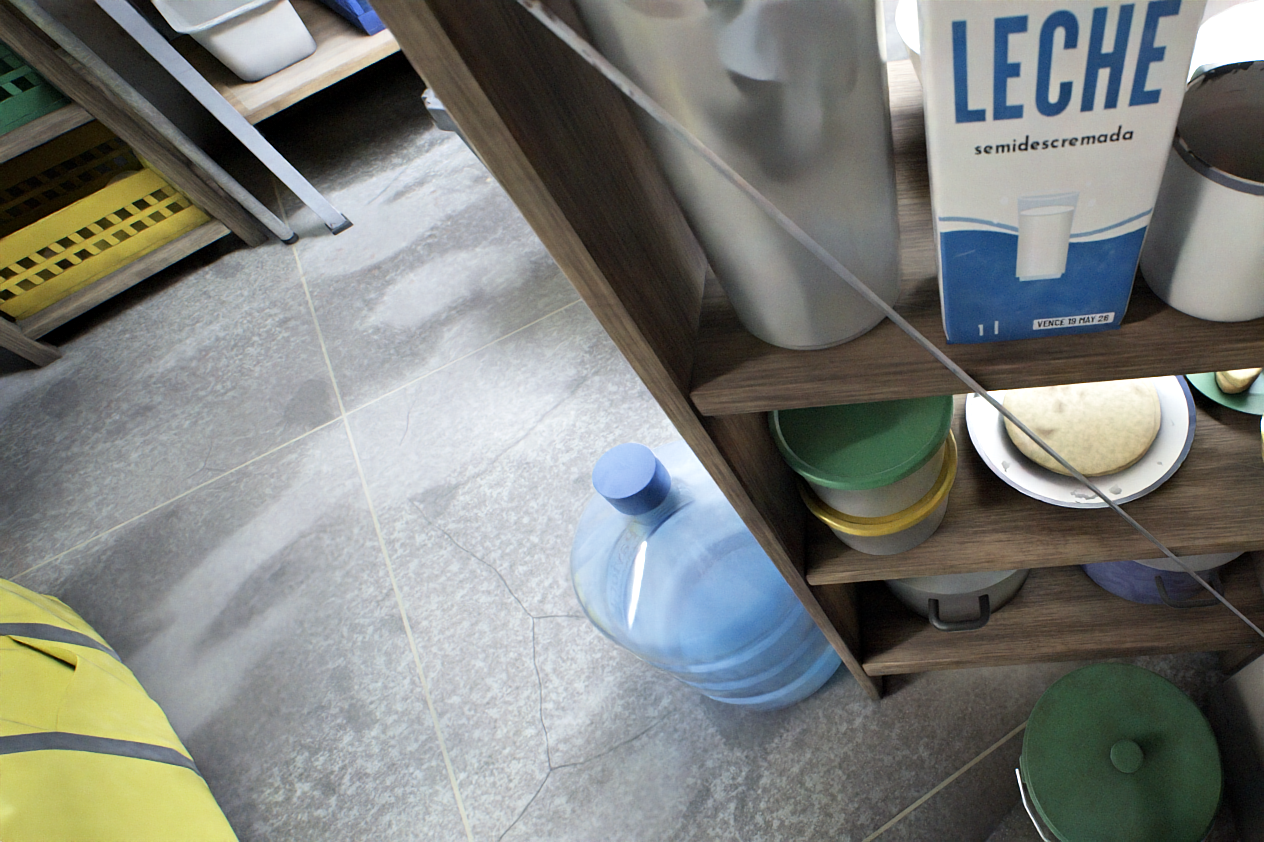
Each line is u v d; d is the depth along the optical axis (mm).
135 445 1327
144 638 1132
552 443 1260
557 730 1014
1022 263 293
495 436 1276
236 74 1432
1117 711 784
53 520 1257
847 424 457
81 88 1262
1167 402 598
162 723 1013
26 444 1347
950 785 942
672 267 332
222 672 1094
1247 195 269
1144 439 573
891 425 454
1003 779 941
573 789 974
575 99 252
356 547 1185
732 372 342
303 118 1811
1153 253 328
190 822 903
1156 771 752
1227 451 586
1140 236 285
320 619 1126
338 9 1528
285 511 1230
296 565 1176
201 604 1154
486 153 219
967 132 239
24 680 892
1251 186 265
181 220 1491
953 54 216
